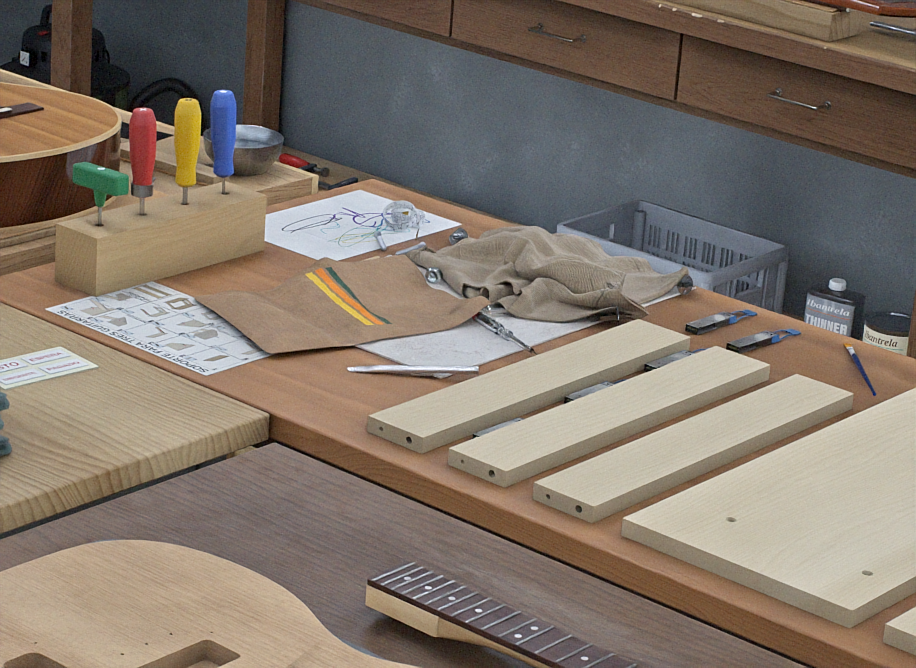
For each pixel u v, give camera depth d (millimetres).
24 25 6319
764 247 5054
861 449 2766
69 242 3078
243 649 2178
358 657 2180
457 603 2310
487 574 2458
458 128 5745
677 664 2318
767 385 2970
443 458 2705
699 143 5339
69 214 3282
